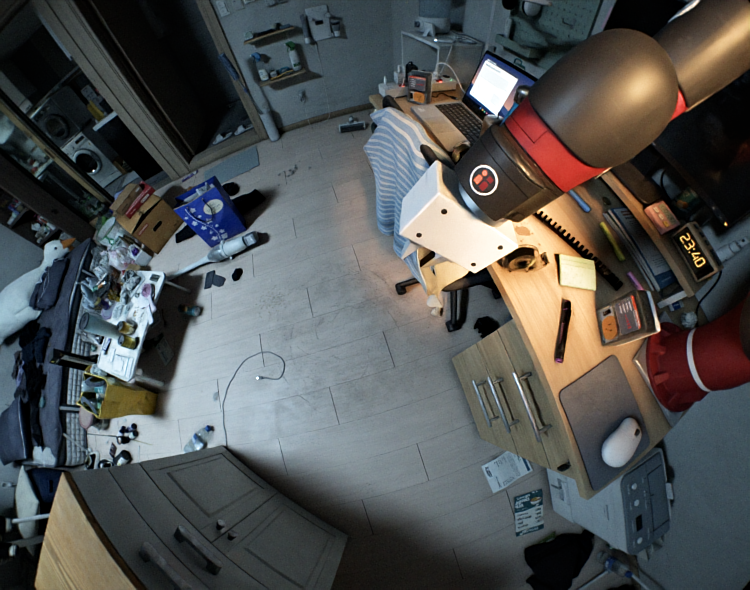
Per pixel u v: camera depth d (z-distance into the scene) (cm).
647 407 30.4
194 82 228.9
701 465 30.5
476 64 80.9
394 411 103.2
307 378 113.6
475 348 75.4
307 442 101.1
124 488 42.5
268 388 113.3
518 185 14.5
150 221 146.8
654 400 30.5
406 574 70.3
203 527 49.0
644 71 6.5
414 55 102.6
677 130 24.8
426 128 69.3
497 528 74.2
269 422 106.3
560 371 37.3
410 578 69.2
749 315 9.6
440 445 94.4
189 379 118.9
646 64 6.2
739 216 17.9
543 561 58.7
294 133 203.9
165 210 154.5
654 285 38.8
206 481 70.4
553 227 48.0
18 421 75.7
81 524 25.4
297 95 178.7
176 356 125.5
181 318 135.8
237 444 102.6
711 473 26.3
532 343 40.3
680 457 39.0
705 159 21.4
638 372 33.7
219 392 114.5
